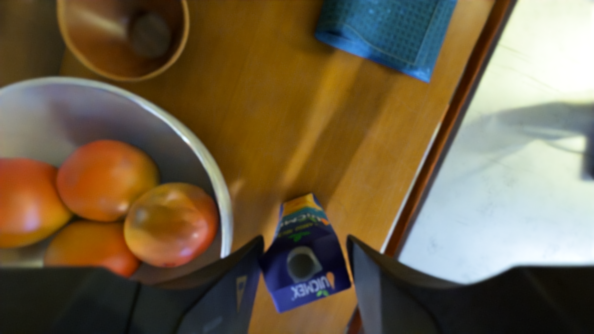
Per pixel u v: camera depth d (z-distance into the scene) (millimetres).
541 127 299
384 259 92
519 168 306
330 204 284
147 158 222
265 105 268
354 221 288
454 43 264
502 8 305
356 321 366
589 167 308
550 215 315
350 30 236
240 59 261
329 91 267
